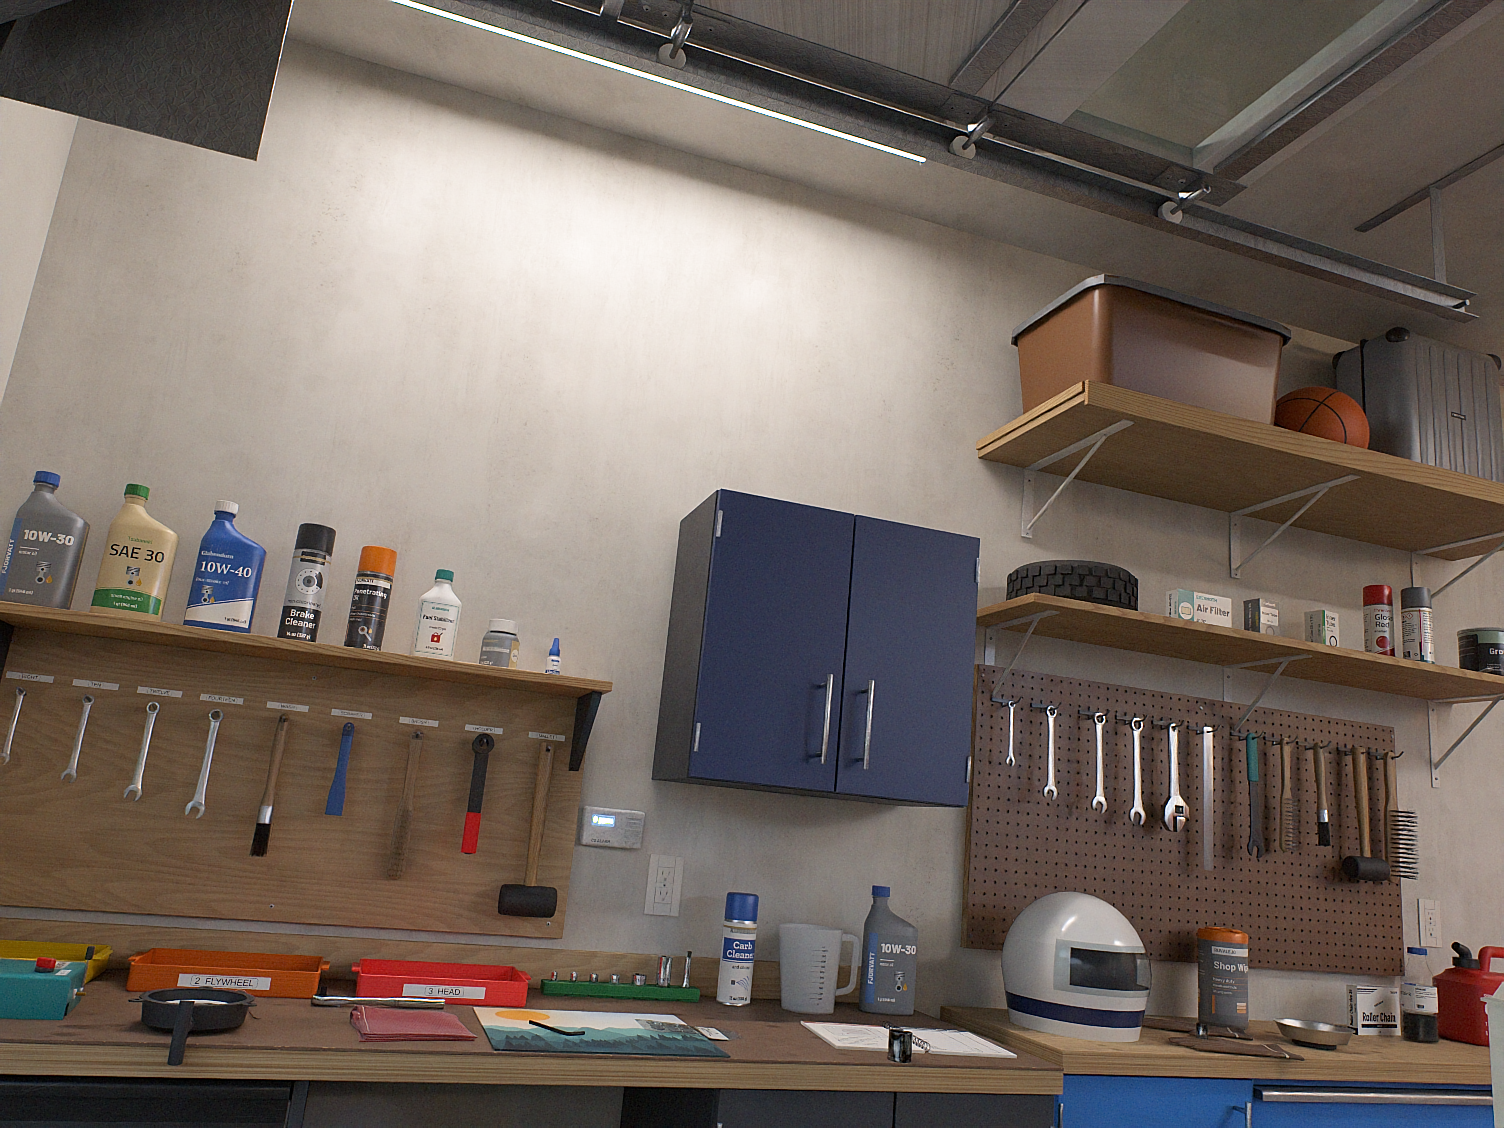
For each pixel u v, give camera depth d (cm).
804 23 172.8
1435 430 275.9
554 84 232.4
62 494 196.2
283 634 191.2
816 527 212.9
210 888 190.5
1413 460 271.9
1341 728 279.3
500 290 230.5
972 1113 171.0
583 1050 153.5
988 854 240.0
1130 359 234.3
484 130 236.2
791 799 230.2
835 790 204.2
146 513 189.1
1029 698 250.9
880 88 185.5
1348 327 302.2
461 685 210.9
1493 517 268.6
